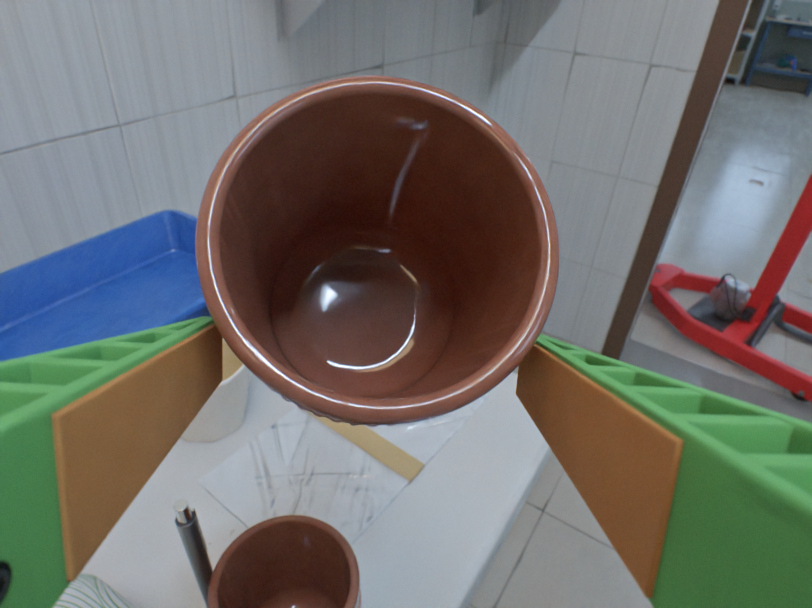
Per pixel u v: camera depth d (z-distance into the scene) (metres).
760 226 2.691
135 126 0.680
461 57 1.335
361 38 0.990
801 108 5.288
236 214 0.116
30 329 0.556
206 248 0.102
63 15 0.561
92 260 0.619
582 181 1.518
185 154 0.759
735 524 0.053
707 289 2.055
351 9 0.938
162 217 0.682
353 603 0.255
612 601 1.066
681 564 0.061
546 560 1.137
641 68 1.297
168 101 0.706
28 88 0.559
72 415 0.061
